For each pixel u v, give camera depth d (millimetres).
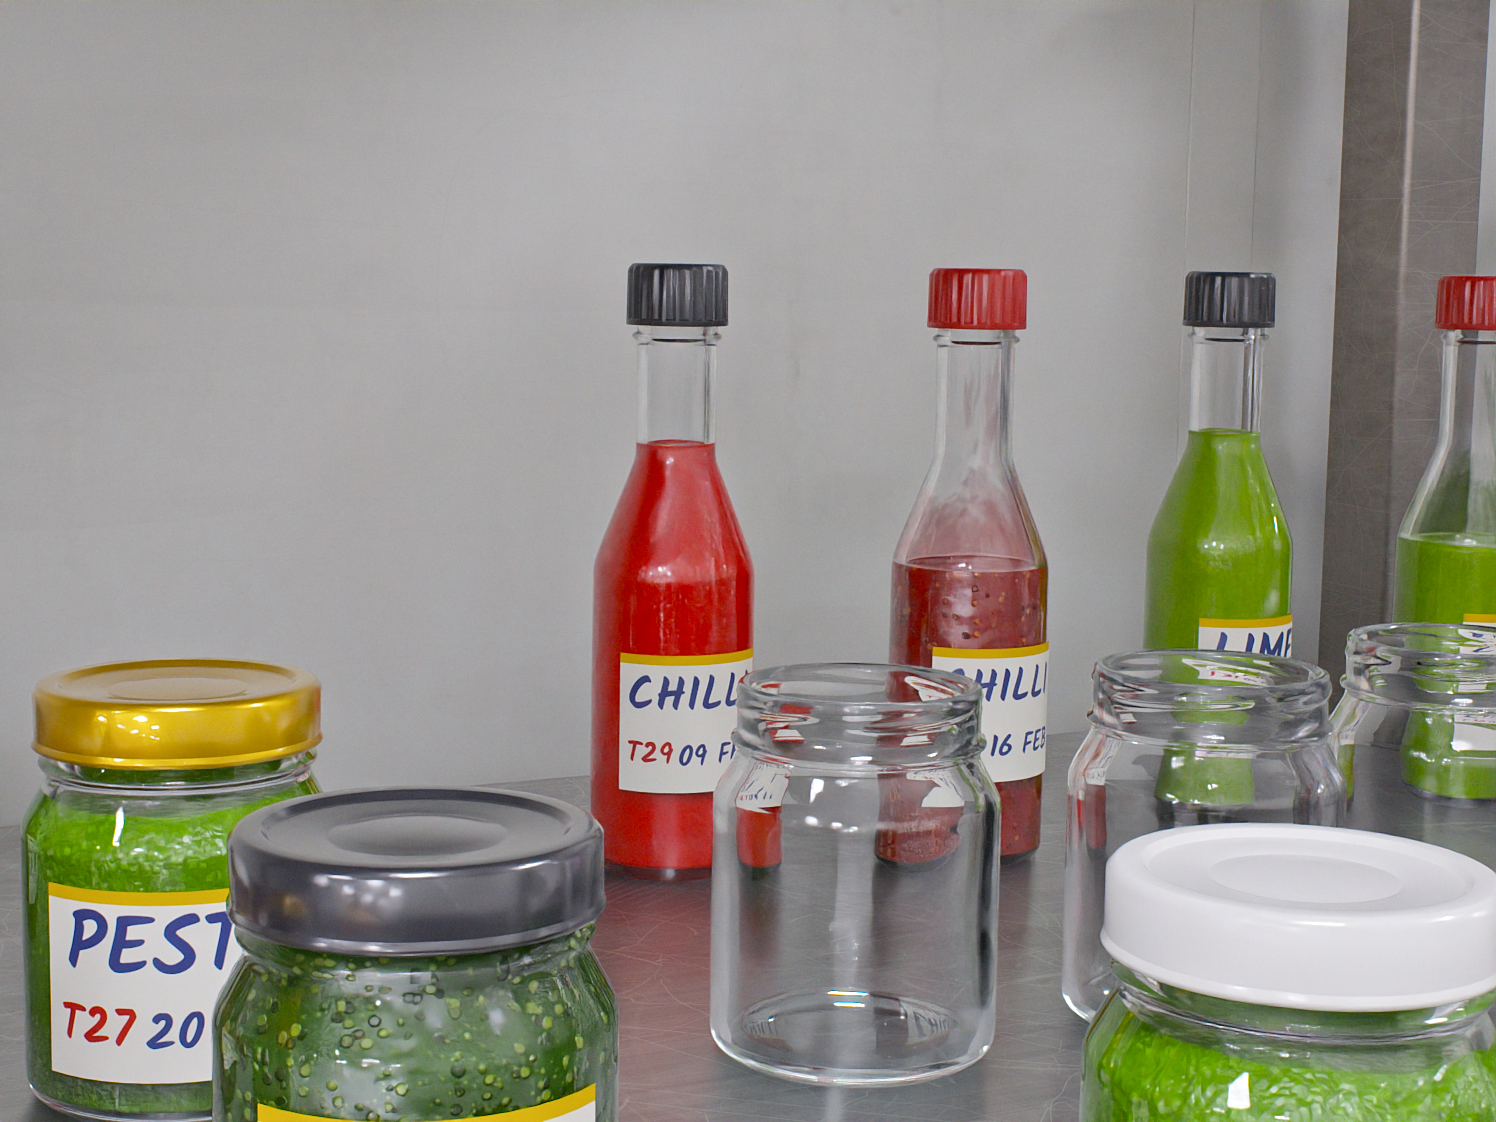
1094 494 921
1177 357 931
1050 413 908
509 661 820
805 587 869
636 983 575
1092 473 919
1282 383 955
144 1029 468
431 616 806
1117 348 918
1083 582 923
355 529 790
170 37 745
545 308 811
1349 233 913
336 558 789
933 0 865
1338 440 923
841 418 867
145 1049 468
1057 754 849
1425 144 887
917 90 866
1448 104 889
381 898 344
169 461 760
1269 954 328
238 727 470
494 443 809
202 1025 470
